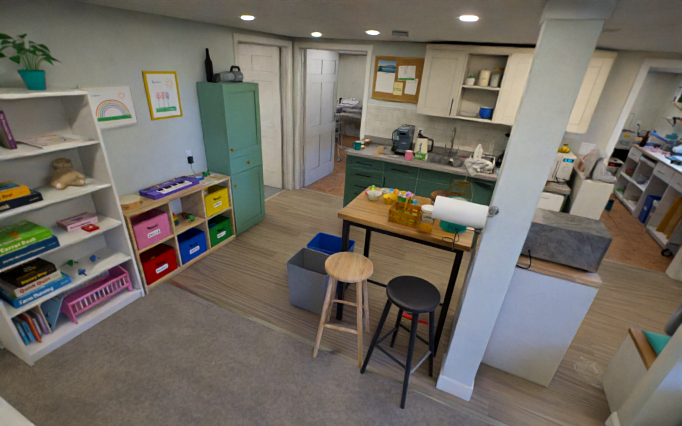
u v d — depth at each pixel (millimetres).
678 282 3338
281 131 4650
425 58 3309
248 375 2069
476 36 2584
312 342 2337
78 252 2407
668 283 3310
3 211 1766
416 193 3647
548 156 1330
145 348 2207
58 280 2100
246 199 3593
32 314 2125
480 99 3500
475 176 3267
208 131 3168
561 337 1951
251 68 4396
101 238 2537
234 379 2037
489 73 3252
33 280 1982
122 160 2573
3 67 1839
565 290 1836
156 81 2656
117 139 2500
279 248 3461
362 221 2074
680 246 3625
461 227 1949
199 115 3142
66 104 2088
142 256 2881
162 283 2829
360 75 8609
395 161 3567
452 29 2226
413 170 3568
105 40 2267
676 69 3587
